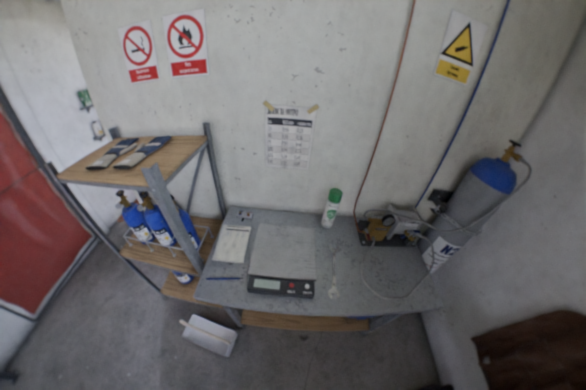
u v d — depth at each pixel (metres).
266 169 0.875
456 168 0.761
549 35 0.291
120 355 0.847
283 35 0.507
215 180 0.917
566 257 0.362
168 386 0.782
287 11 0.455
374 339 1.108
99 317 1.002
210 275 0.699
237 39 0.519
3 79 0.507
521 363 0.401
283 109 0.683
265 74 0.600
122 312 1.083
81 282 1.174
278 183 0.924
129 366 0.812
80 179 0.465
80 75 1.091
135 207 0.788
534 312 0.439
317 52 0.537
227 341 0.921
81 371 0.683
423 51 0.477
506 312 0.571
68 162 1.165
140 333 1.000
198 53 0.547
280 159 0.832
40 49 0.687
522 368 0.389
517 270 0.571
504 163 0.531
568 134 0.367
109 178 0.468
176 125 0.744
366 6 0.419
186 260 0.863
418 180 0.836
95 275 1.262
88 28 0.433
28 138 0.757
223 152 0.828
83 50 0.487
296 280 0.665
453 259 1.025
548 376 0.281
